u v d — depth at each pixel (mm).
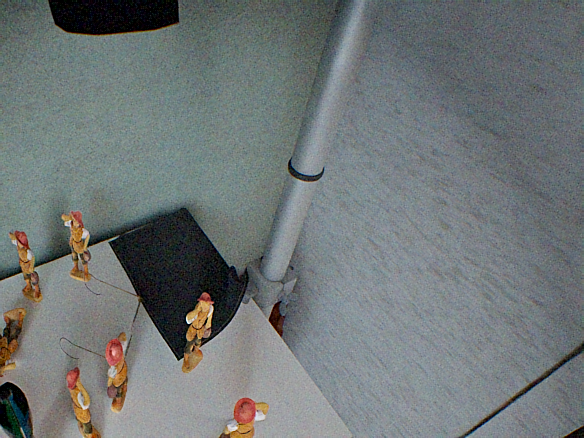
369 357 905
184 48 592
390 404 884
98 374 538
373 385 916
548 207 536
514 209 573
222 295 615
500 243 601
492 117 568
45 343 570
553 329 568
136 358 552
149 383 528
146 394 519
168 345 562
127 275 644
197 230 707
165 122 657
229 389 521
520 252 580
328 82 391
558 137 508
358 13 347
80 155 622
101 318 595
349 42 363
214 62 630
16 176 594
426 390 789
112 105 595
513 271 595
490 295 633
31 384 531
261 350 556
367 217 809
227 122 720
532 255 568
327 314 996
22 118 545
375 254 815
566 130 500
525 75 522
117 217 738
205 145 729
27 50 496
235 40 623
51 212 663
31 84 523
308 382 525
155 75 597
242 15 602
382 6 669
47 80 529
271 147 816
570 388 561
